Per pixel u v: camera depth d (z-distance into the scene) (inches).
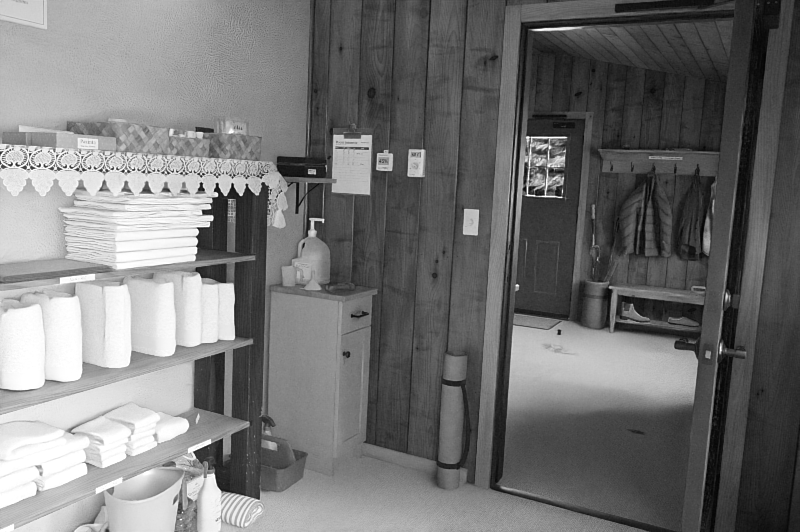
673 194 261.72
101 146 82.51
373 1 127.96
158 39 102.54
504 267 120.05
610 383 195.76
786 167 99.08
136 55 99.34
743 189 97.45
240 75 118.63
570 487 127.07
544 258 287.09
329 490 121.15
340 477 126.56
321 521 110.23
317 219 131.92
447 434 121.79
